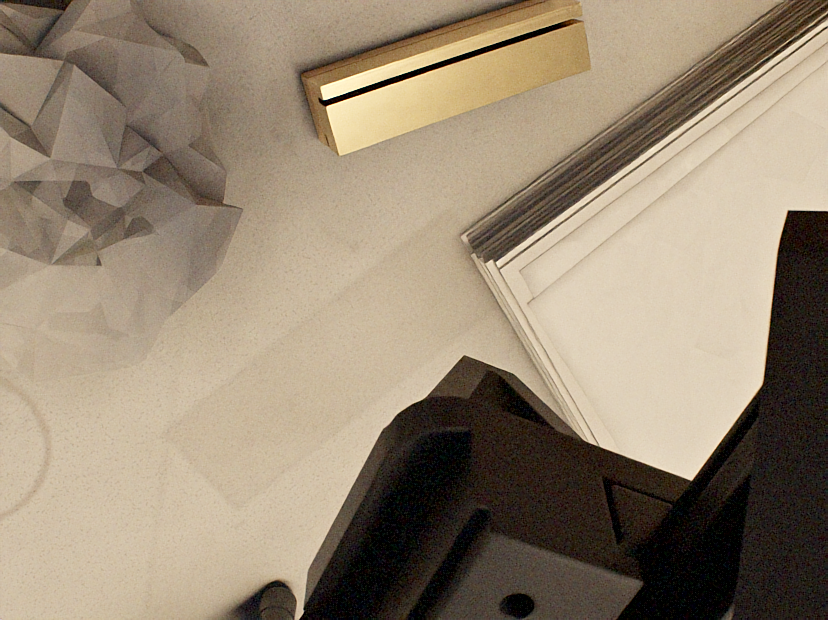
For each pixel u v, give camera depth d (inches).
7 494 14.72
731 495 3.36
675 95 16.14
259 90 13.89
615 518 3.71
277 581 17.12
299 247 14.99
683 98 15.90
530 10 14.22
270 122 14.12
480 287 16.41
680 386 16.99
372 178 15.01
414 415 3.84
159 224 11.06
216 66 13.55
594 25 15.39
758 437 2.67
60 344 11.56
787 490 2.58
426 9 14.33
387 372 16.36
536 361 16.90
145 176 11.10
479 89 13.98
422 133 15.03
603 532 3.56
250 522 16.48
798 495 2.56
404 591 3.79
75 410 14.64
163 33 13.13
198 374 15.16
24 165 10.43
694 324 16.59
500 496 3.48
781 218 16.45
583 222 15.07
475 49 13.73
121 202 10.87
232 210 11.81
